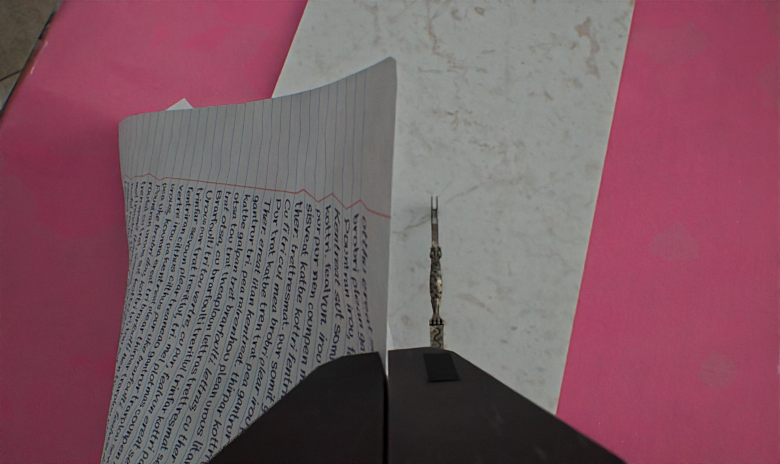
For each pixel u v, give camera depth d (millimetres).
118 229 378
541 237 364
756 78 394
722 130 384
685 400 337
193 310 251
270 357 207
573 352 347
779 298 351
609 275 359
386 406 127
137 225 306
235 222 239
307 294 191
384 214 128
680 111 390
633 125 388
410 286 359
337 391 123
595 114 387
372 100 138
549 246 362
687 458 328
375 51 408
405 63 404
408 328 351
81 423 345
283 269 206
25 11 1395
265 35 420
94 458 340
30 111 391
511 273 358
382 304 131
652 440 331
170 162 287
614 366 344
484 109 392
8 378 350
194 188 269
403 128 390
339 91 165
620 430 333
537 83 396
